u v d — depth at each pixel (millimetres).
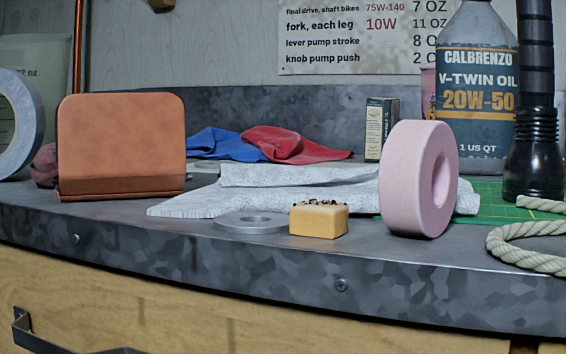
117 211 418
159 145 462
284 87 981
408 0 869
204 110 1059
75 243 399
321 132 958
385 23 891
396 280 294
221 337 368
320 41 944
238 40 1020
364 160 807
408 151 316
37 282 453
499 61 637
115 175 448
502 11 807
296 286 321
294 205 348
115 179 451
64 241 407
